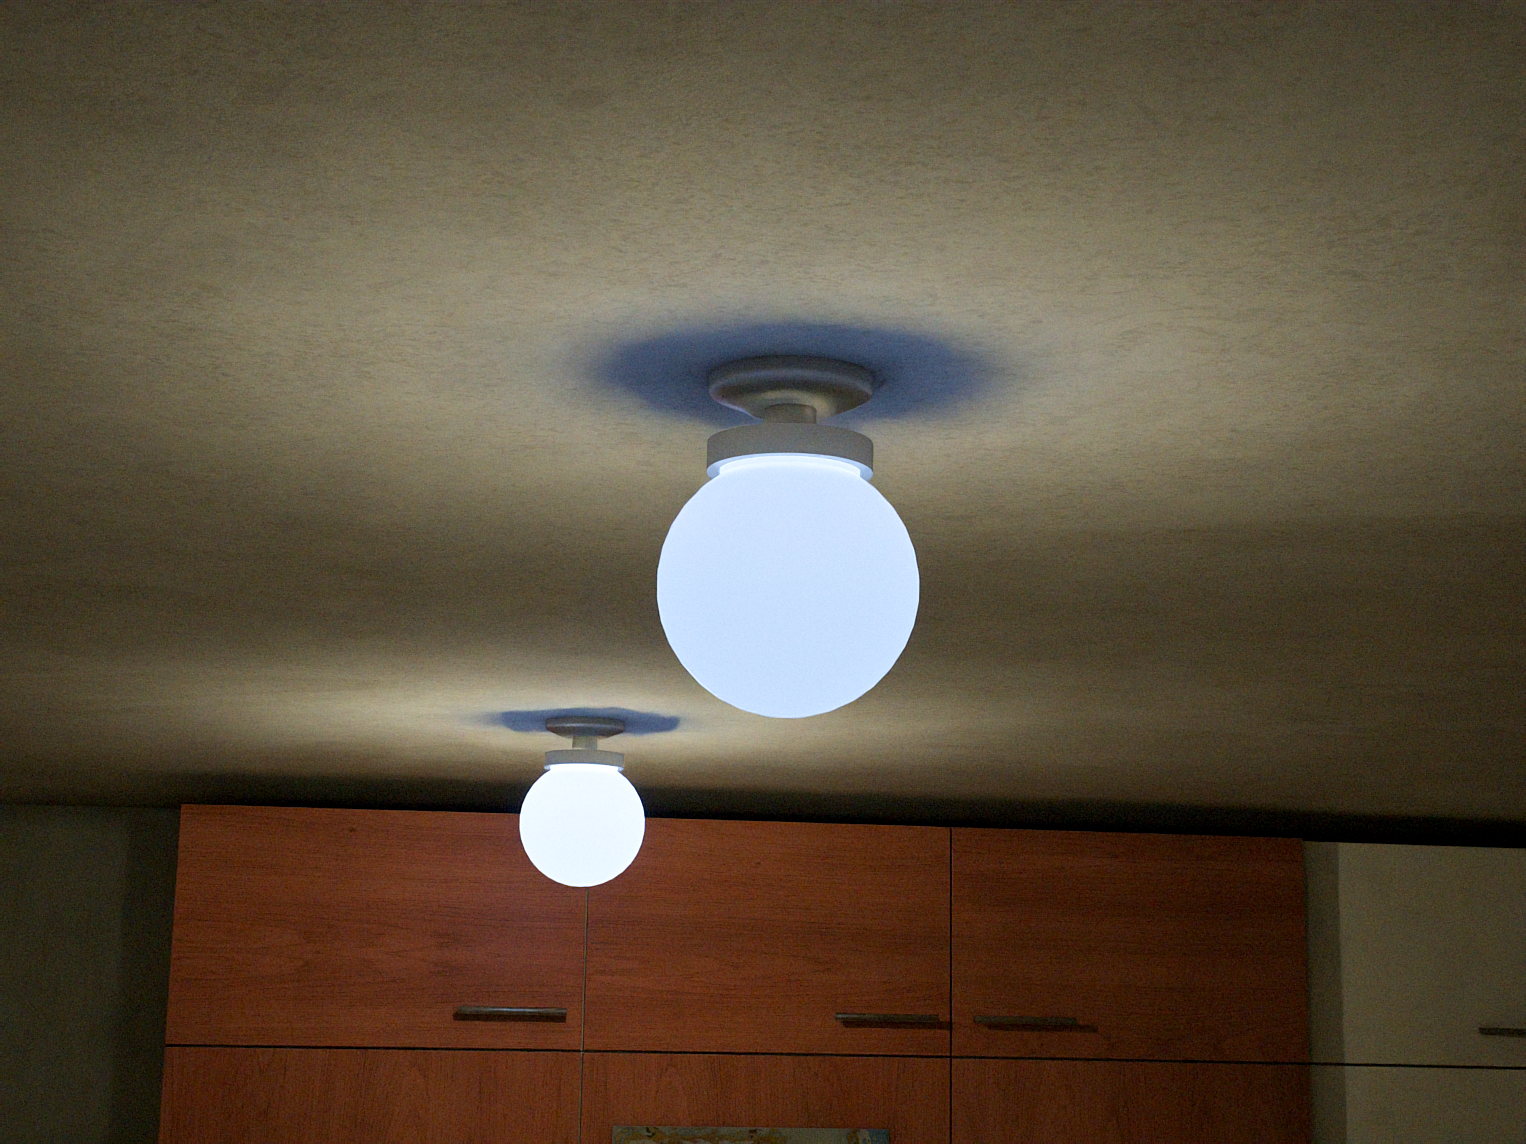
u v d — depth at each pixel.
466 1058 3.621
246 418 1.544
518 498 1.758
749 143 1.058
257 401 1.502
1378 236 1.166
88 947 4.144
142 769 3.596
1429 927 3.946
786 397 1.398
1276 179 1.092
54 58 0.981
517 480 1.702
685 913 3.713
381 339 1.364
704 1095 3.665
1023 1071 3.747
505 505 1.782
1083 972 3.792
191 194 1.135
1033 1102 3.740
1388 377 1.407
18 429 1.583
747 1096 3.675
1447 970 3.937
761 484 1.356
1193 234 1.166
